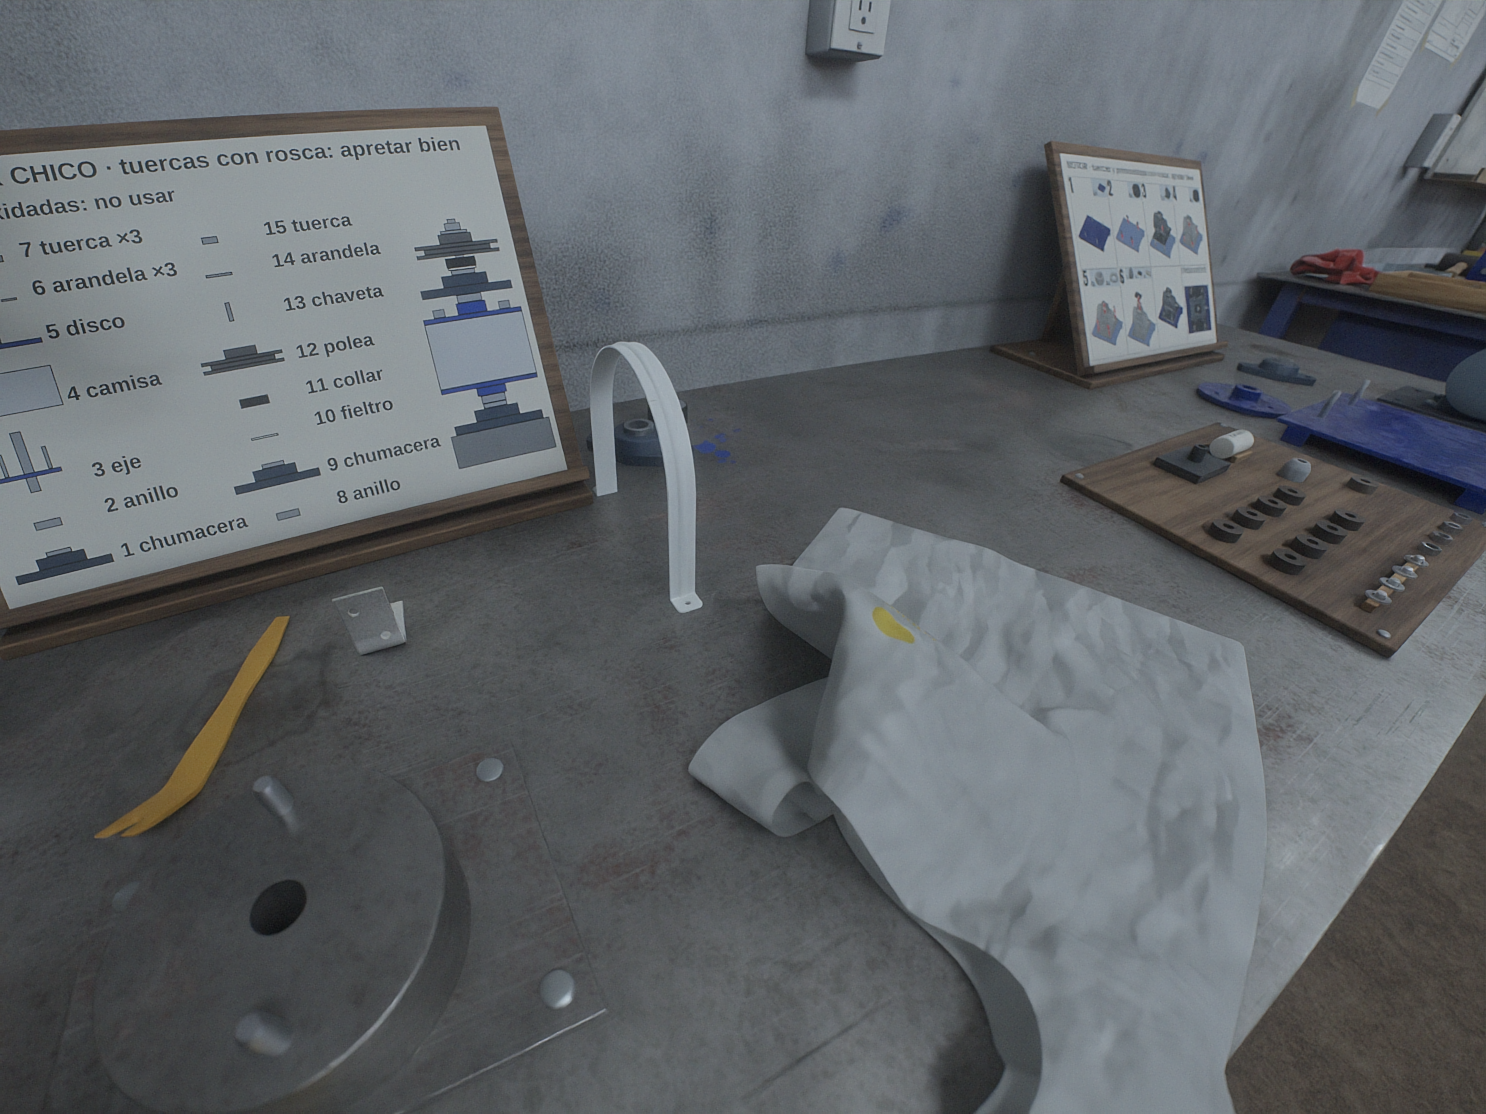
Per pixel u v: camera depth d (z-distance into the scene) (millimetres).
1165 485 519
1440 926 843
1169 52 739
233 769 283
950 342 878
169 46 351
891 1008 203
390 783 230
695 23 487
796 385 734
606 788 283
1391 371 916
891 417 656
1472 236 1876
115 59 342
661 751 301
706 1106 180
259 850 203
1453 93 1195
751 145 575
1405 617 363
